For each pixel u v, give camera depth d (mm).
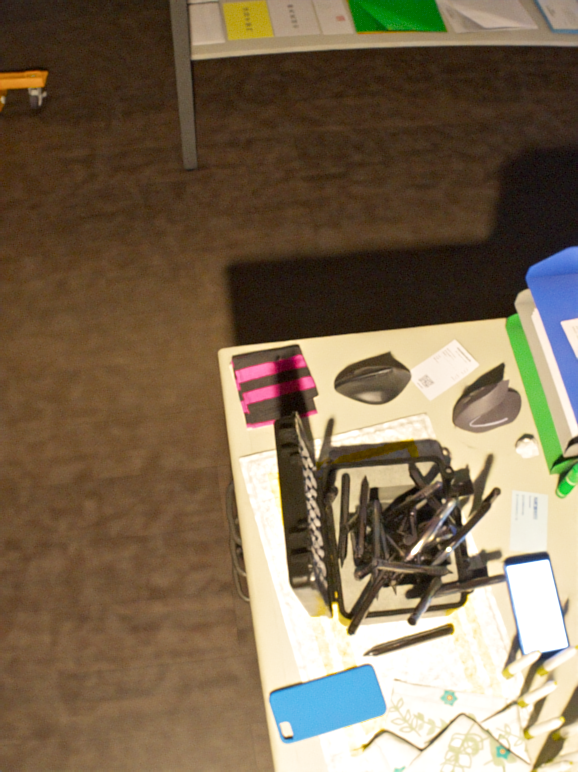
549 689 918
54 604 1814
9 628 1780
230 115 2560
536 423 1230
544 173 2493
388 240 2336
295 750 1003
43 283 2231
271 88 2628
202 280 2249
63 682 1729
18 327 2161
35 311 2187
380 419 1233
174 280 2246
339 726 1007
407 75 2686
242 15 2530
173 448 2011
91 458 1990
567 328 1153
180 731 1691
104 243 2301
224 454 2008
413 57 2735
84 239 2307
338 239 2331
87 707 1706
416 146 2521
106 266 2263
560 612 1089
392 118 2578
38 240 2302
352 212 2381
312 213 2373
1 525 1898
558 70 2749
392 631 1078
